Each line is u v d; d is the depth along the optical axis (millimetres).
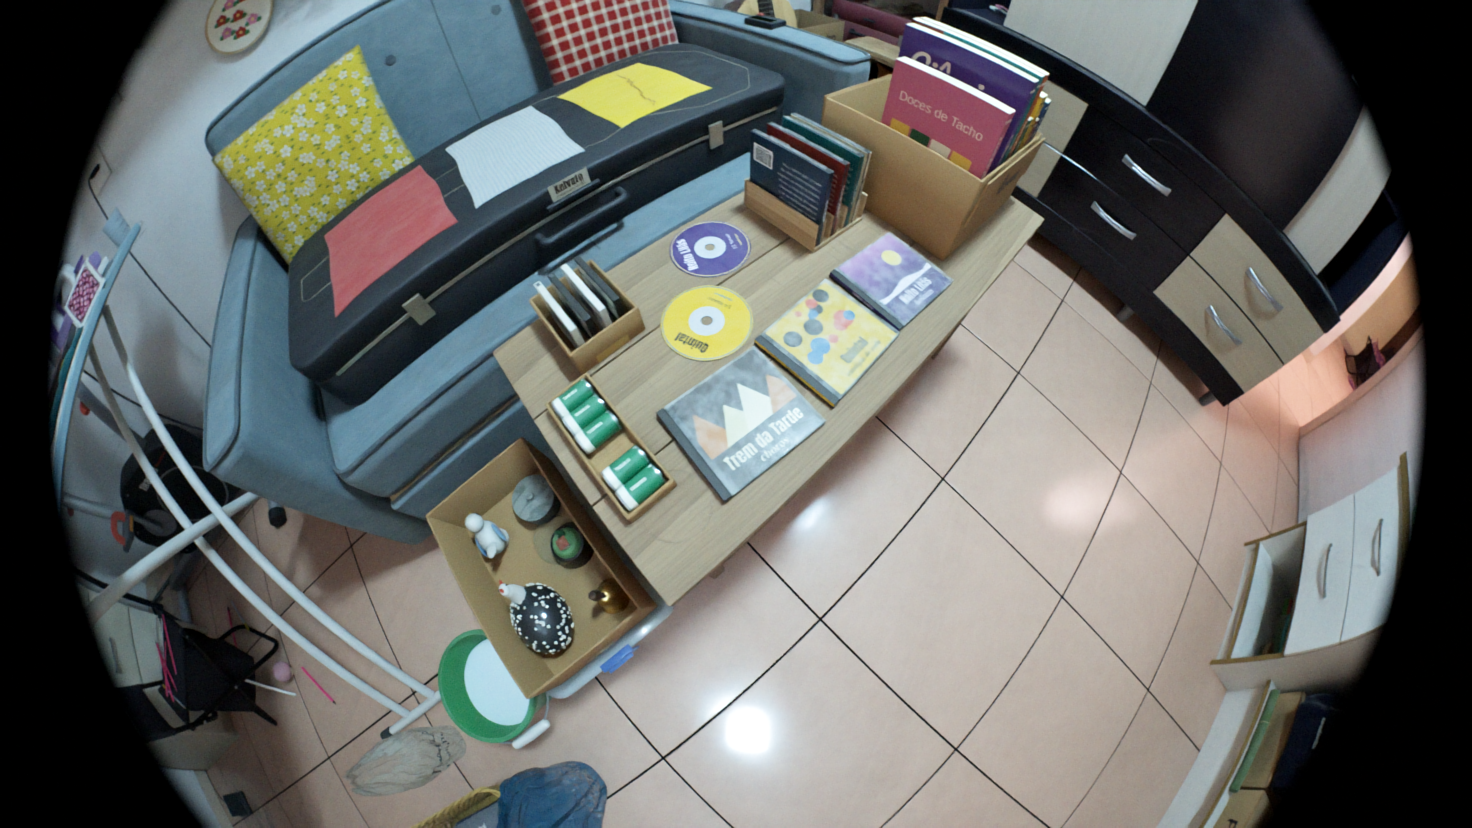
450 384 559
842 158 506
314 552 782
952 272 566
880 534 849
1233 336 746
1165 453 904
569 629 540
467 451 670
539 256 632
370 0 512
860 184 534
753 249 582
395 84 613
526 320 611
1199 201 682
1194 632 646
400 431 533
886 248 574
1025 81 371
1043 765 571
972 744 622
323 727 560
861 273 549
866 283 540
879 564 819
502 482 647
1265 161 451
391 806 499
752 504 415
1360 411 476
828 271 562
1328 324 427
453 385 568
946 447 940
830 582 805
